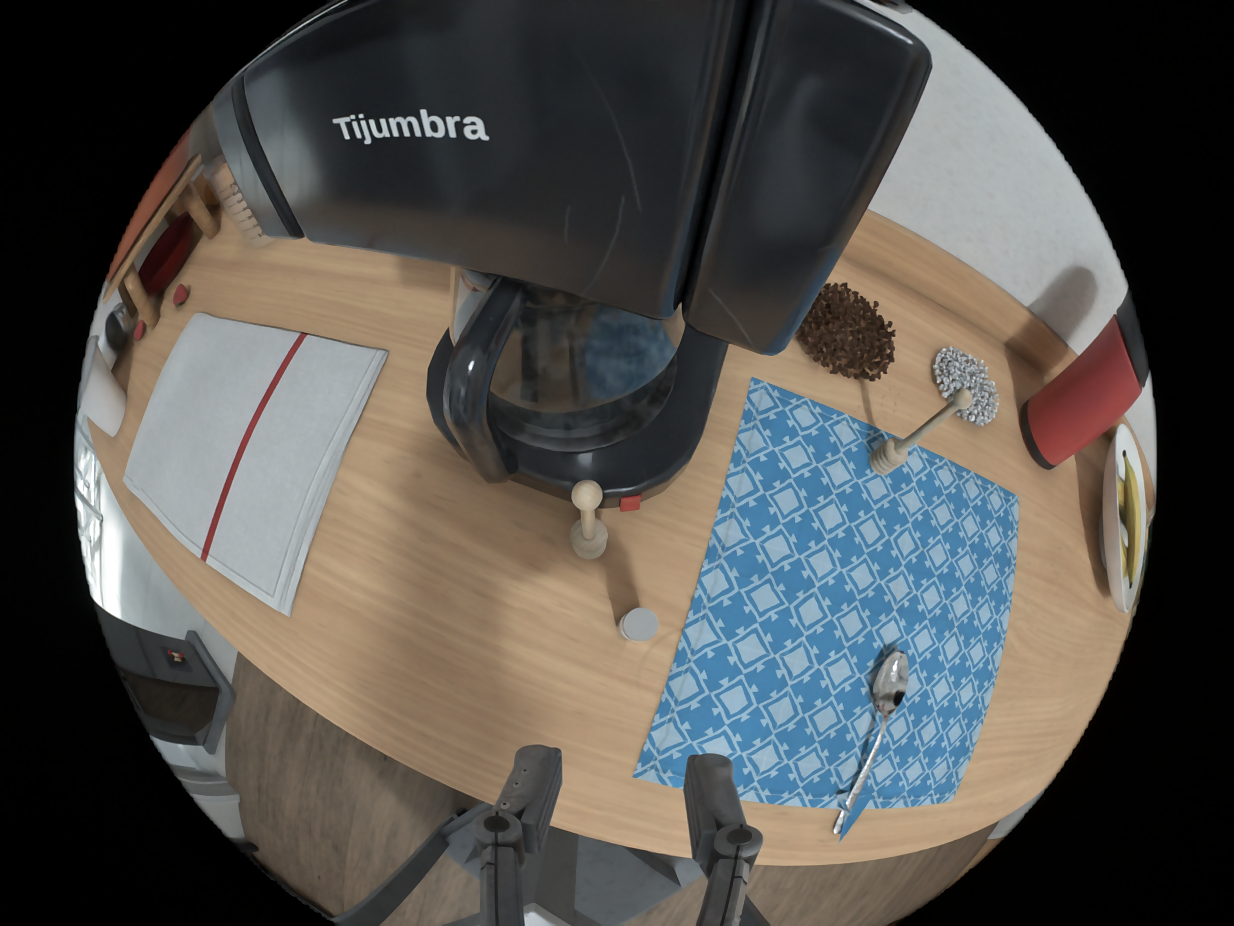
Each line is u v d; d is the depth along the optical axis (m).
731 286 0.092
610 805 0.233
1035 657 0.263
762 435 0.321
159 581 1.025
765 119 0.055
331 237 0.116
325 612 0.264
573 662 0.265
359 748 0.956
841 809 0.225
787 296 0.089
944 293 0.371
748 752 0.246
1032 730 0.234
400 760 0.234
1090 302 0.250
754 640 0.272
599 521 0.270
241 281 0.363
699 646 0.270
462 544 0.287
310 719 0.965
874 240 0.361
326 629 0.260
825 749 0.247
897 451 0.291
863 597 0.284
